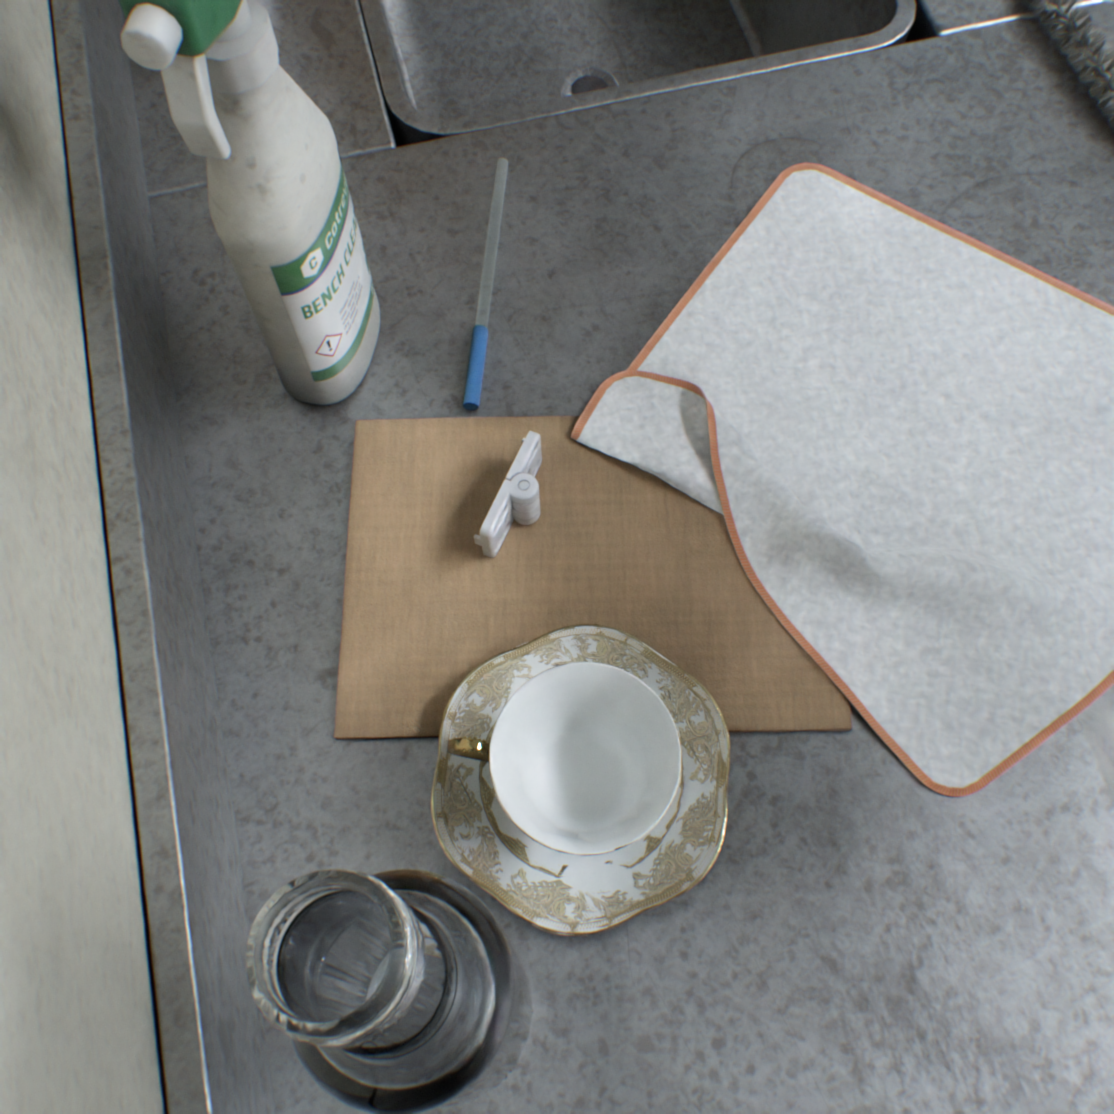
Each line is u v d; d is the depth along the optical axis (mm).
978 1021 483
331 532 578
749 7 952
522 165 673
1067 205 657
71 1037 336
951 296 630
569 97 696
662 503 578
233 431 603
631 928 500
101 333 520
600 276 640
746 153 675
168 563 509
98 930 375
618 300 634
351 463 594
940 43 709
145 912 424
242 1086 433
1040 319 624
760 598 556
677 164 672
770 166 671
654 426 592
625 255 646
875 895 504
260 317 542
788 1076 475
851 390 607
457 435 595
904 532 573
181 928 415
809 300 631
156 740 444
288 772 529
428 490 582
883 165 670
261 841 517
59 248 519
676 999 488
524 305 633
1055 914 500
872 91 693
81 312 530
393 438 595
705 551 567
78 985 349
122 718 450
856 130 681
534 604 557
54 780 368
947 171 668
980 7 721
